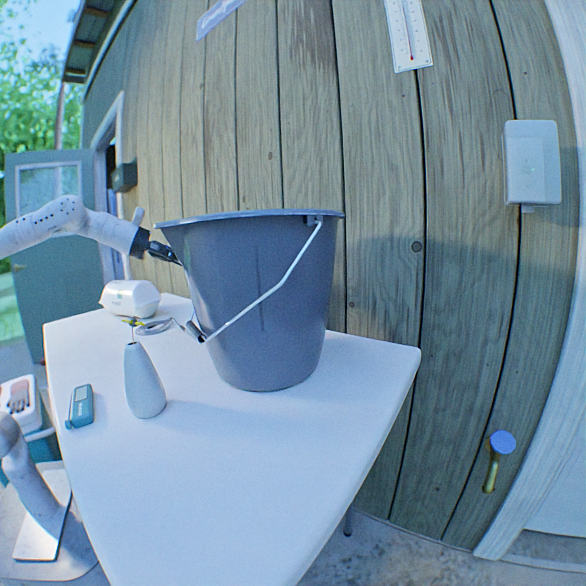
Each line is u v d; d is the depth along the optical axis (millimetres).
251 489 229
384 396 377
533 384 427
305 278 355
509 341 454
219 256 319
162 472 239
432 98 445
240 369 380
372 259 610
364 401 370
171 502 203
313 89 600
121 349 564
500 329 461
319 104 601
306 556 164
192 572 138
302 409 361
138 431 300
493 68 353
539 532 506
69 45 1747
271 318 348
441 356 550
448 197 479
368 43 485
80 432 276
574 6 186
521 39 296
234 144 810
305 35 570
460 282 498
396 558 596
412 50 434
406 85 468
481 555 506
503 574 431
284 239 322
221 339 367
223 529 182
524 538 515
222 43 755
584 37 203
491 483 410
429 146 477
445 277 516
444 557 559
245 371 380
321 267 374
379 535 690
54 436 938
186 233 331
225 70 772
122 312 795
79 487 192
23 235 370
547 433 395
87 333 667
